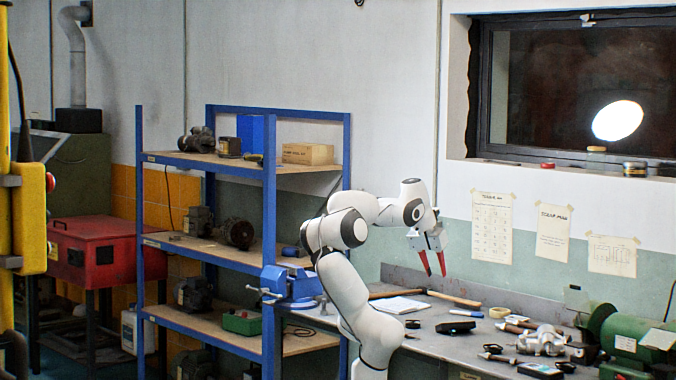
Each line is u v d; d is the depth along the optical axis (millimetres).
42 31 6990
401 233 4385
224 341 4632
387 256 4463
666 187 3392
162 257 5549
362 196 3059
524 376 3090
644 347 2807
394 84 4360
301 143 4662
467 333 3590
